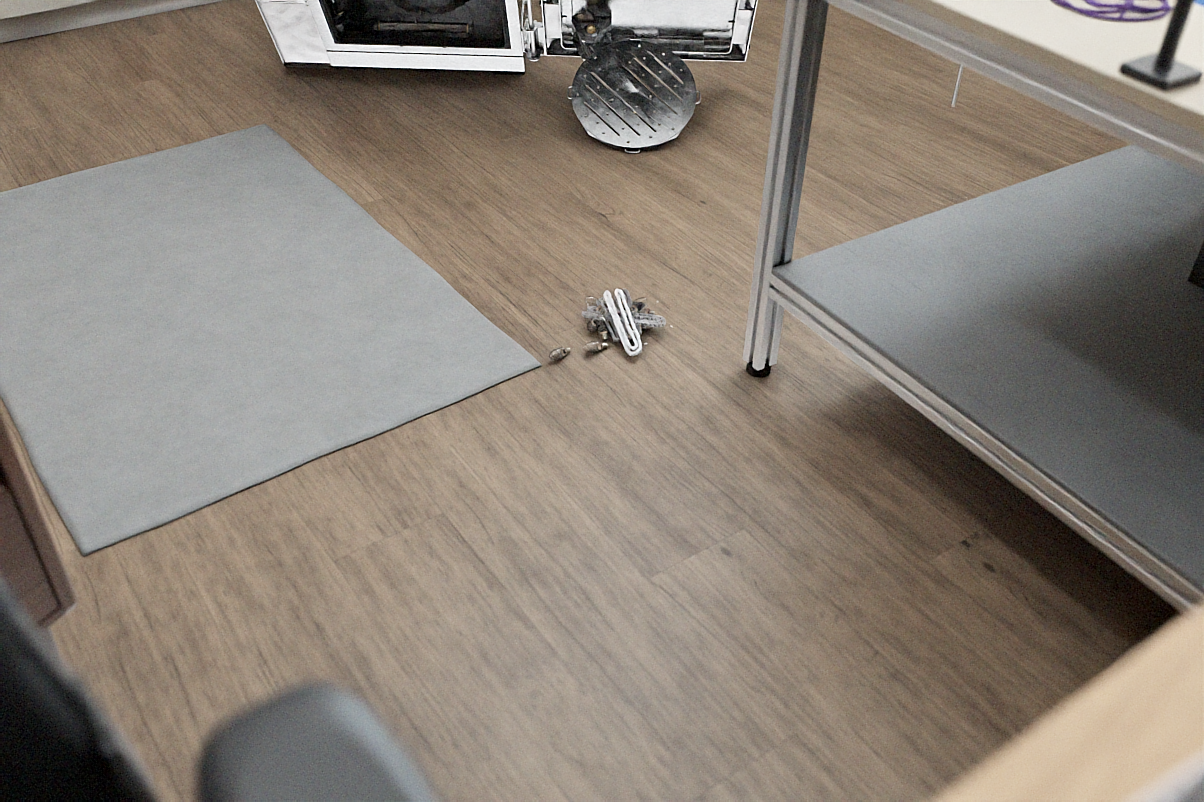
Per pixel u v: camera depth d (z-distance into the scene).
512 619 1.537
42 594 1.288
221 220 2.359
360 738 0.539
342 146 2.648
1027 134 2.769
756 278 1.867
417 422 1.861
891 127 2.785
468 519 1.686
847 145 2.701
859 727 1.410
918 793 1.339
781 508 1.717
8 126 2.701
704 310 2.135
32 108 2.782
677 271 2.242
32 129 2.691
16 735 0.558
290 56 2.967
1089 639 1.527
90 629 1.509
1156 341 1.678
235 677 1.452
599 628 1.527
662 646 1.505
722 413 1.894
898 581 1.604
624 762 1.365
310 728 0.543
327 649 1.491
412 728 1.397
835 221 2.412
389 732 0.545
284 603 1.551
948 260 1.849
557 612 1.548
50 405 1.871
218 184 2.482
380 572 1.599
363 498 1.717
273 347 2.010
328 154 2.614
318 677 1.455
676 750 1.379
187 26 3.230
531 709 1.422
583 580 1.595
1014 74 1.293
